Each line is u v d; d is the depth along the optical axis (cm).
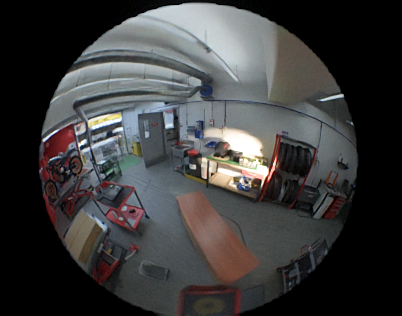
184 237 147.7
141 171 353.9
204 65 161.9
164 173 345.3
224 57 118.1
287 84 59.7
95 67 43.8
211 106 251.8
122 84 136.1
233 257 60.9
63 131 129.7
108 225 132.2
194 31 47.5
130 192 134.0
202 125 288.1
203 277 76.5
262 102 177.4
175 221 179.8
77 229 35.2
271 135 194.9
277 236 118.3
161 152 425.0
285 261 60.0
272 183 183.4
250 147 236.2
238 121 229.5
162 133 408.8
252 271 71.2
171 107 326.1
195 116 290.3
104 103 121.5
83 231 40.5
